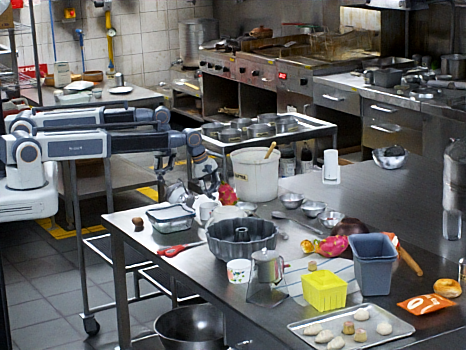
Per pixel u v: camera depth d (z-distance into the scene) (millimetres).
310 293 2906
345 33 7029
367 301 2928
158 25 9379
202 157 3490
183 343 3702
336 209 3800
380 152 4413
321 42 6944
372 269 2927
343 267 3202
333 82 6445
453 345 2619
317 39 7693
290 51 7116
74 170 4370
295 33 8310
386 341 2645
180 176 7229
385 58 6877
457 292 2919
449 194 3646
